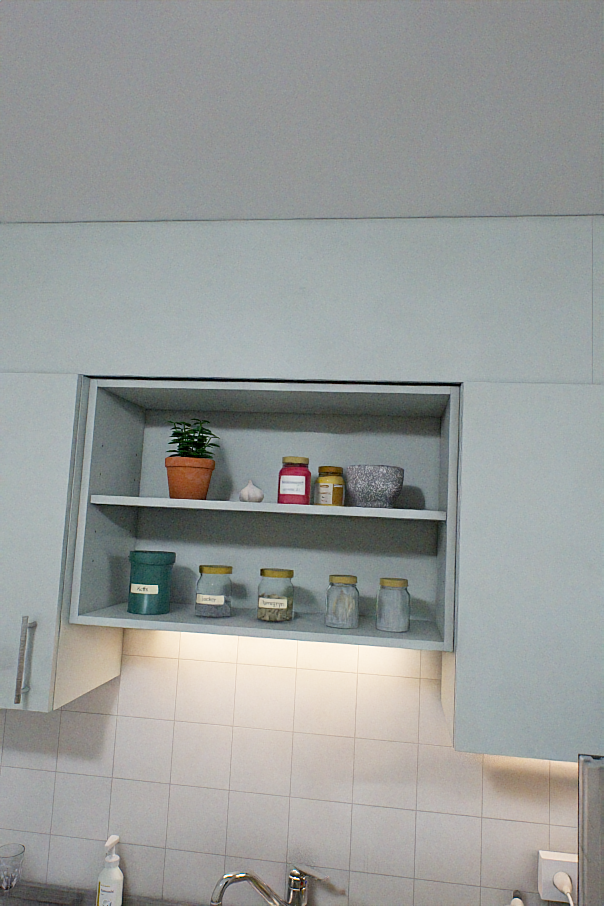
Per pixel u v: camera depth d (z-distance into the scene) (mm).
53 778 1634
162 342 1386
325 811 1541
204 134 1092
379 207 1314
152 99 1006
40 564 1342
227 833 1565
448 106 988
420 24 830
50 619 1325
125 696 1635
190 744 1600
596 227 1294
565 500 1222
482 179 1190
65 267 1436
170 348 1382
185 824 1580
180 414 1688
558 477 1228
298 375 1339
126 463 1591
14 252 1456
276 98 989
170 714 1615
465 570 1231
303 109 1013
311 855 1534
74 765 1631
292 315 1355
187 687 1617
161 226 1417
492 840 1487
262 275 1374
